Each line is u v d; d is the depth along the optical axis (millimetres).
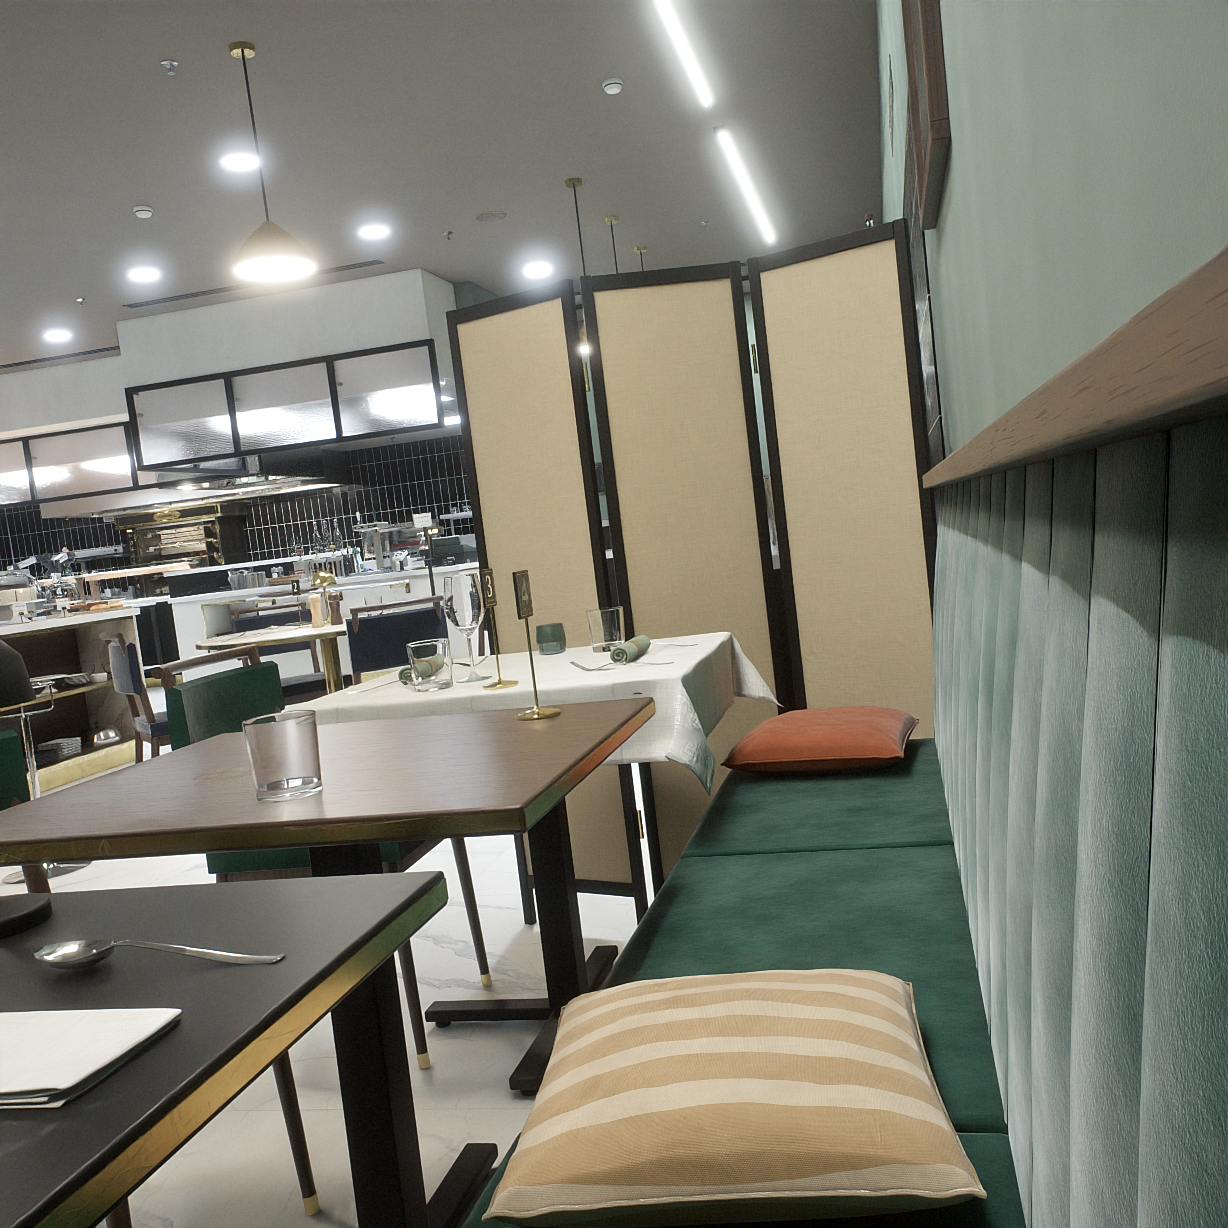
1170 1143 384
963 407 2086
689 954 1444
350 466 14369
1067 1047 654
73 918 935
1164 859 405
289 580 9647
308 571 10163
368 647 4334
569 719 1636
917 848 1767
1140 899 477
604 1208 852
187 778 1534
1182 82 518
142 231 7352
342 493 14428
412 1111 1591
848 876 1673
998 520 1123
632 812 2828
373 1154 1542
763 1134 854
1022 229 1079
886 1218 875
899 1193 824
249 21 4760
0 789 1850
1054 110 850
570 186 7333
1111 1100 508
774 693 2847
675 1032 980
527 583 1704
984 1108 1011
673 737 1915
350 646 4309
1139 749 478
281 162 6399
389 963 1566
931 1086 927
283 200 7047
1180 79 521
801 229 9305
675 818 2837
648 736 1978
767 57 5752
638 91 5980
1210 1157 352
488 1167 1845
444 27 5005
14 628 5987
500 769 1331
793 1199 841
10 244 7334
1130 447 520
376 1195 1547
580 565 2828
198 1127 607
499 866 3645
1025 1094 835
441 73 5470
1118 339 342
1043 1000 696
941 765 2179
